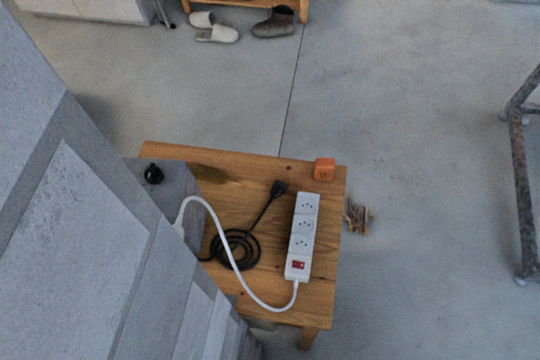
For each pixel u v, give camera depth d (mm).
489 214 1750
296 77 2170
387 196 1809
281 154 1936
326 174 926
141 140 2005
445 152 1910
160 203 684
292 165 982
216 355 625
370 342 1518
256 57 2252
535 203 1768
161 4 2240
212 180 959
